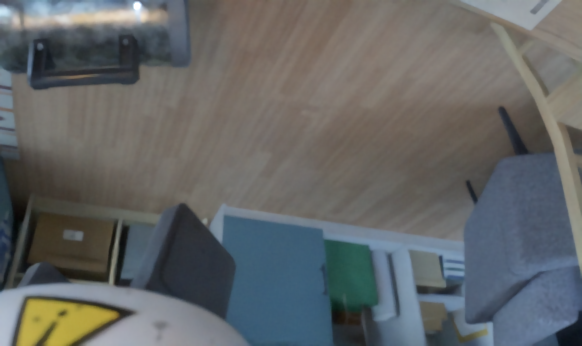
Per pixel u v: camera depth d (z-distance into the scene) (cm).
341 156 200.9
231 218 228.8
